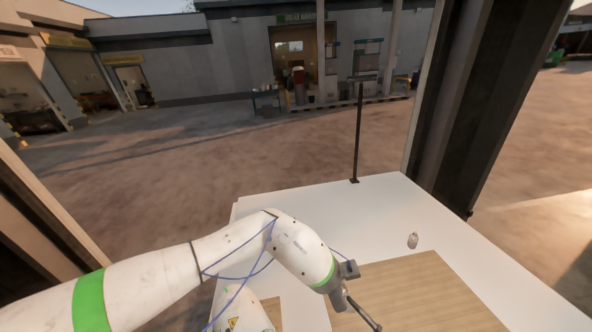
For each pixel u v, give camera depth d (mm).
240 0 8986
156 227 2456
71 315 281
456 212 1940
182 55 9924
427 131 1562
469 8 1137
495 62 1377
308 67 17532
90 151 5309
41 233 1447
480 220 2123
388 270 833
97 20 8629
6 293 1659
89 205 3019
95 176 3908
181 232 2342
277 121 6418
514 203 2303
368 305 724
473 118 1570
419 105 1541
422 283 776
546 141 3594
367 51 7169
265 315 535
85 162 4624
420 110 1538
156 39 9468
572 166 2851
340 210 1187
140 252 2131
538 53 1205
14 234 1307
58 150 5626
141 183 3493
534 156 3176
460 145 1681
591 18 12874
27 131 7384
